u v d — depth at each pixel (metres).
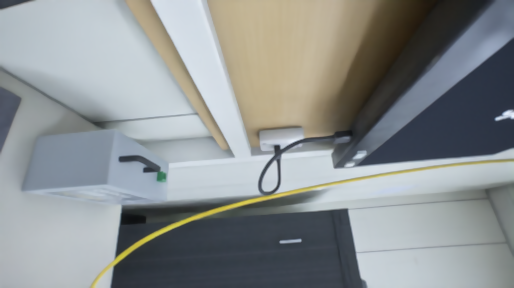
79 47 0.236
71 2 0.192
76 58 0.250
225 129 0.327
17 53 0.238
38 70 0.263
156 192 0.363
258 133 0.396
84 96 0.314
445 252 1.697
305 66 0.241
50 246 0.287
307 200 1.654
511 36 0.134
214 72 0.211
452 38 0.134
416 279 1.648
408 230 1.760
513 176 1.289
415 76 0.168
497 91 0.191
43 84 0.286
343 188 1.253
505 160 0.363
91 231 0.351
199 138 0.471
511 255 1.671
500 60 0.153
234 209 1.878
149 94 0.321
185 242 1.168
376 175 0.364
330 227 1.157
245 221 1.189
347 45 0.217
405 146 0.314
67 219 0.312
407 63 0.175
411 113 0.220
